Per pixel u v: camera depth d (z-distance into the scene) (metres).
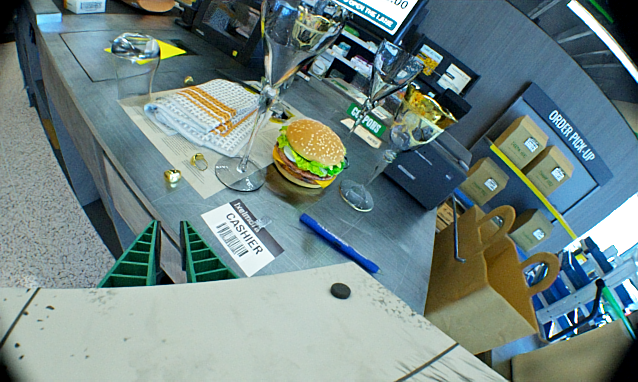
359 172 0.455
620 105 3.346
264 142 0.375
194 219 0.228
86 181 0.725
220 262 0.098
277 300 0.056
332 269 0.077
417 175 0.461
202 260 0.095
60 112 0.360
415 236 0.397
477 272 0.370
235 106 0.364
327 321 0.053
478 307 0.351
